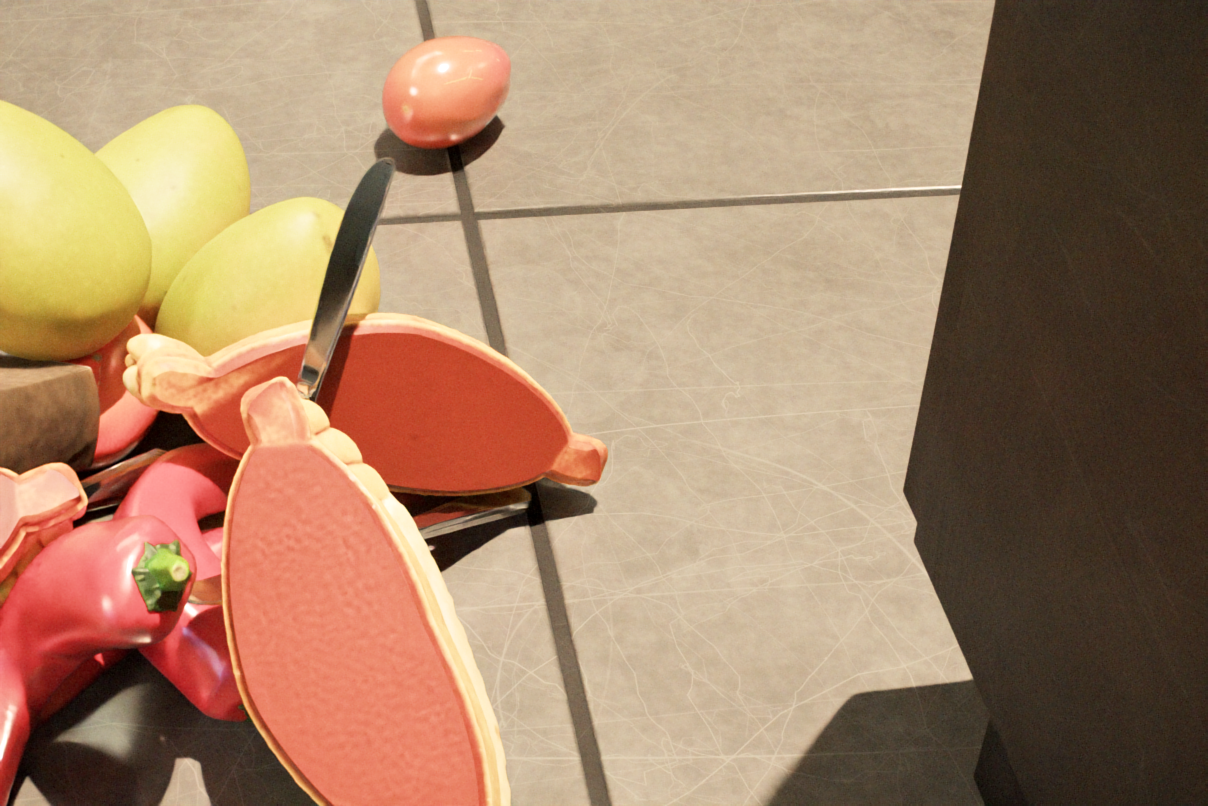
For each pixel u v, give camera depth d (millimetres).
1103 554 444
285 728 546
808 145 927
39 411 635
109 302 658
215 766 599
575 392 763
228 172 758
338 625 554
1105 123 427
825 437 749
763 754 616
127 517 555
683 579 680
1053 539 474
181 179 741
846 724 629
